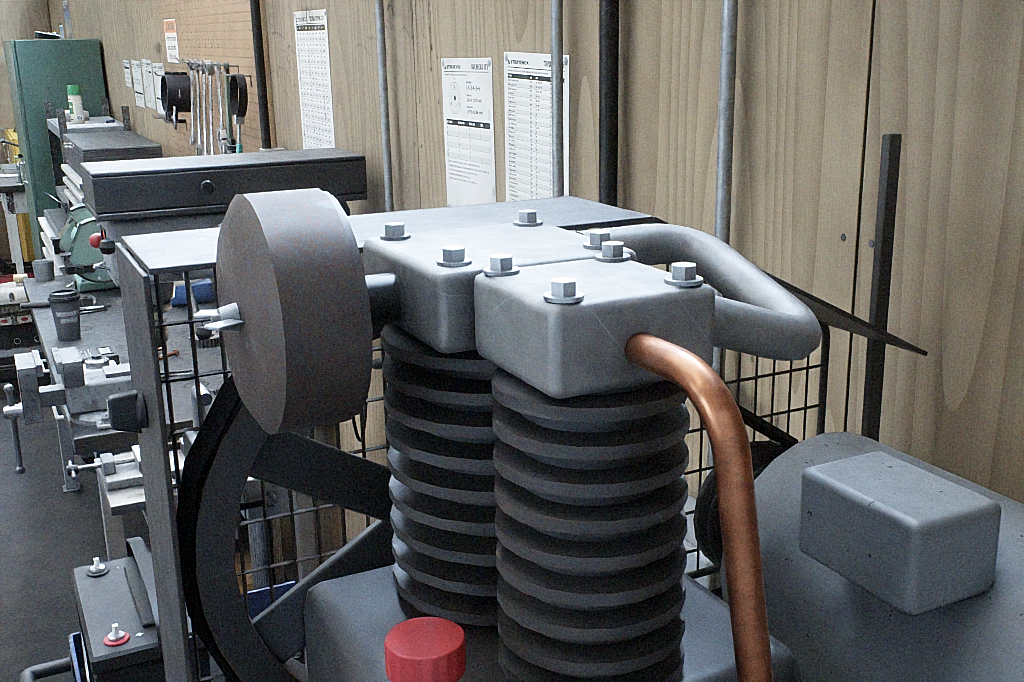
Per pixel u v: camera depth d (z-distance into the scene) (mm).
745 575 473
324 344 537
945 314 1034
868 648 712
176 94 3897
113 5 5781
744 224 1285
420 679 523
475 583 623
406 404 631
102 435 2716
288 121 3021
